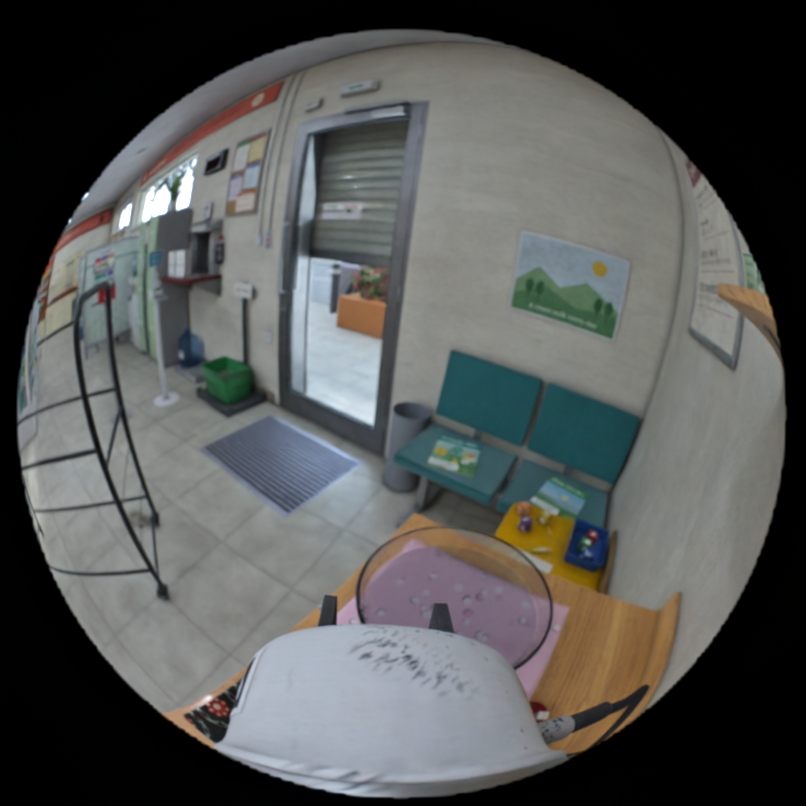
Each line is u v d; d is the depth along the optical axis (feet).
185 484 5.934
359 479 6.952
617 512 4.077
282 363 8.501
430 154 4.784
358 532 5.710
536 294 4.846
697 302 2.497
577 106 2.994
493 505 6.537
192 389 9.357
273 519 5.654
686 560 1.444
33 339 6.210
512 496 4.686
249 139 6.555
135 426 7.233
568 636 1.355
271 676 0.184
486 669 0.207
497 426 5.651
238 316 8.950
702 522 1.445
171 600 3.700
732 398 1.455
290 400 8.805
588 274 4.295
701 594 0.995
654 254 3.594
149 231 8.368
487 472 5.133
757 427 0.970
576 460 5.064
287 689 0.168
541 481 5.049
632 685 0.940
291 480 6.604
